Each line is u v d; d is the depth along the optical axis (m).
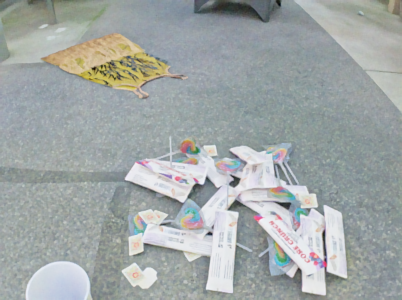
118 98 1.004
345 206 0.662
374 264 0.548
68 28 1.582
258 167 0.687
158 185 0.678
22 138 0.844
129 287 0.523
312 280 0.505
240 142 0.832
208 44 1.359
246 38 1.424
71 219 0.634
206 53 1.280
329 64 1.228
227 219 0.589
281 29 1.543
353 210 0.652
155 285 0.528
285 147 0.807
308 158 0.784
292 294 0.512
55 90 1.054
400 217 0.632
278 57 1.262
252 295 0.513
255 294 0.515
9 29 1.656
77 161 0.772
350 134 0.864
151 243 0.583
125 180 0.722
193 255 0.575
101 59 1.221
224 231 0.573
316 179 0.727
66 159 0.777
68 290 0.464
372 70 1.214
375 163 0.769
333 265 0.526
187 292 0.519
